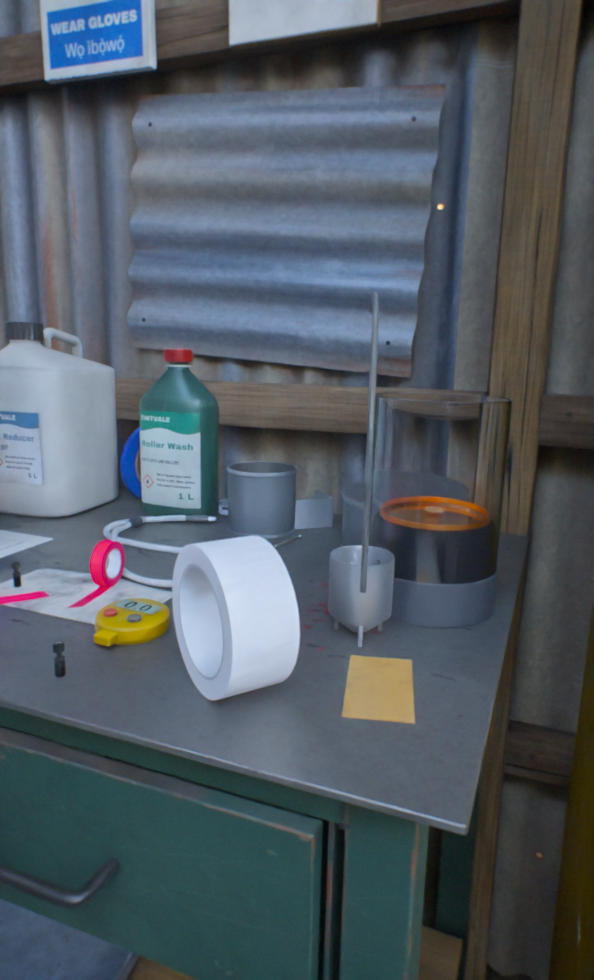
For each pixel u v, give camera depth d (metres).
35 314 1.231
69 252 1.177
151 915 0.454
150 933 0.458
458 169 0.913
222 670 0.420
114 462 1.004
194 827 0.425
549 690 1.009
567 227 0.876
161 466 0.901
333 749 0.396
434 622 0.575
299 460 1.090
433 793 0.358
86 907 0.477
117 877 0.460
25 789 0.477
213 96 1.005
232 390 1.036
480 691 0.469
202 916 0.437
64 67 1.019
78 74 1.013
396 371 0.984
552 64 0.799
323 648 0.529
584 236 0.872
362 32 0.887
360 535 0.739
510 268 0.858
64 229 1.172
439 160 0.927
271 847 0.405
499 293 0.869
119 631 0.522
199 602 0.486
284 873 0.406
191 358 0.898
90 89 1.100
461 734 0.415
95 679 0.471
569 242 0.877
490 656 0.525
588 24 0.826
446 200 0.935
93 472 0.950
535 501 0.964
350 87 0.953
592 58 0.828
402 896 0.391
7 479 0.899
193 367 1.116
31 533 0.829
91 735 0.458
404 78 0.922
